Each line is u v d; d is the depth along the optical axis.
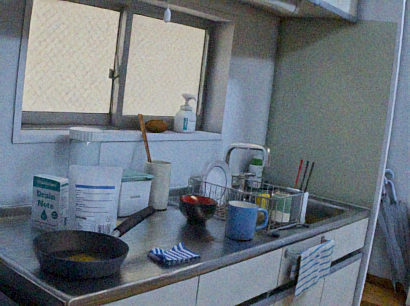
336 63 1.979
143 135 1.614
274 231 1.480
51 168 1.384
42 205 1.225
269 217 1.565
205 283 1.154
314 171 2.059
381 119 1.873
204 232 1.392
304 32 2.060
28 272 0.940
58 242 1.093
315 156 2.054
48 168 1.376
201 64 1.945
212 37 1.947
